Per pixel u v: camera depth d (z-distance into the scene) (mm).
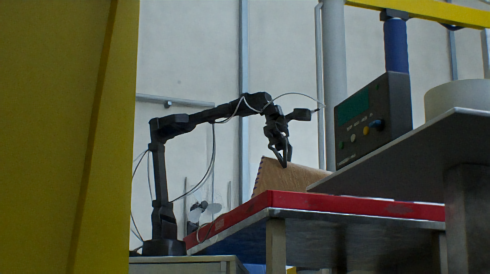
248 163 9729
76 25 1435
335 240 2630
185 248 2642
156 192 2690
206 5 10152
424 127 1803
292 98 10226
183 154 9578
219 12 10187
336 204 2398
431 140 1876
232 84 10004
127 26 1462
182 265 2388
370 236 2575
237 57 10116
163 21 9909
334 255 2869
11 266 1291
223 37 10120
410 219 2467
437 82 11012
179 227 9348
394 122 1940
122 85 1434
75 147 1388
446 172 2088
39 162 1351
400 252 2825
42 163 1353
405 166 2068
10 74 1356
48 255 1326
